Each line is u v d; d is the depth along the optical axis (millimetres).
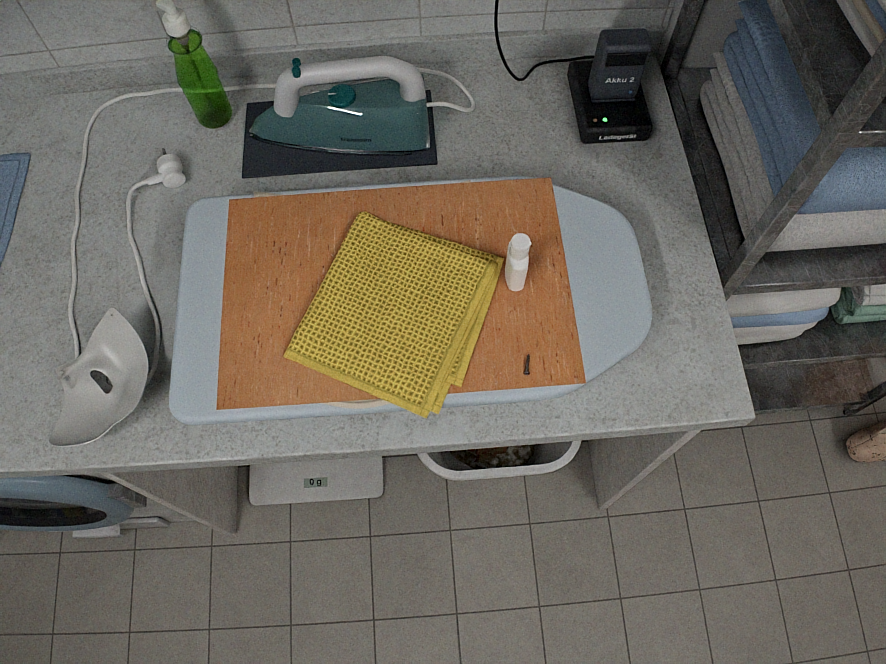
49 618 1636
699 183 1117
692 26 1102
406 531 1727
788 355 1377
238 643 1618
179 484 1365
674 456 1800
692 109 1180
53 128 1104
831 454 1795
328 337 834
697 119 1171
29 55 1068
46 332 953
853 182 877
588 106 1065
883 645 1594
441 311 848
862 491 1753
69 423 890
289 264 889
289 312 861
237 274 884
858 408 1769
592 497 1758
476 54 1139
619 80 1025
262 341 845
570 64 1106
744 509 1740
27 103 1129
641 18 1107
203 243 905
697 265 990
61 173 1066
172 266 995
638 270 885
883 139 722
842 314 1384
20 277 990
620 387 915
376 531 1728
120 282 985
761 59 962
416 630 1631
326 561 1698
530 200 927
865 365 1751
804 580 1664
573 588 1667
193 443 887
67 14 1005
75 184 1057
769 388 1727
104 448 884
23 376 926
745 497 1753
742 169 1065
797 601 1644
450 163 1065
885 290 1301
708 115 1151
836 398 1714
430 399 809
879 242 1025
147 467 888
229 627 1633
